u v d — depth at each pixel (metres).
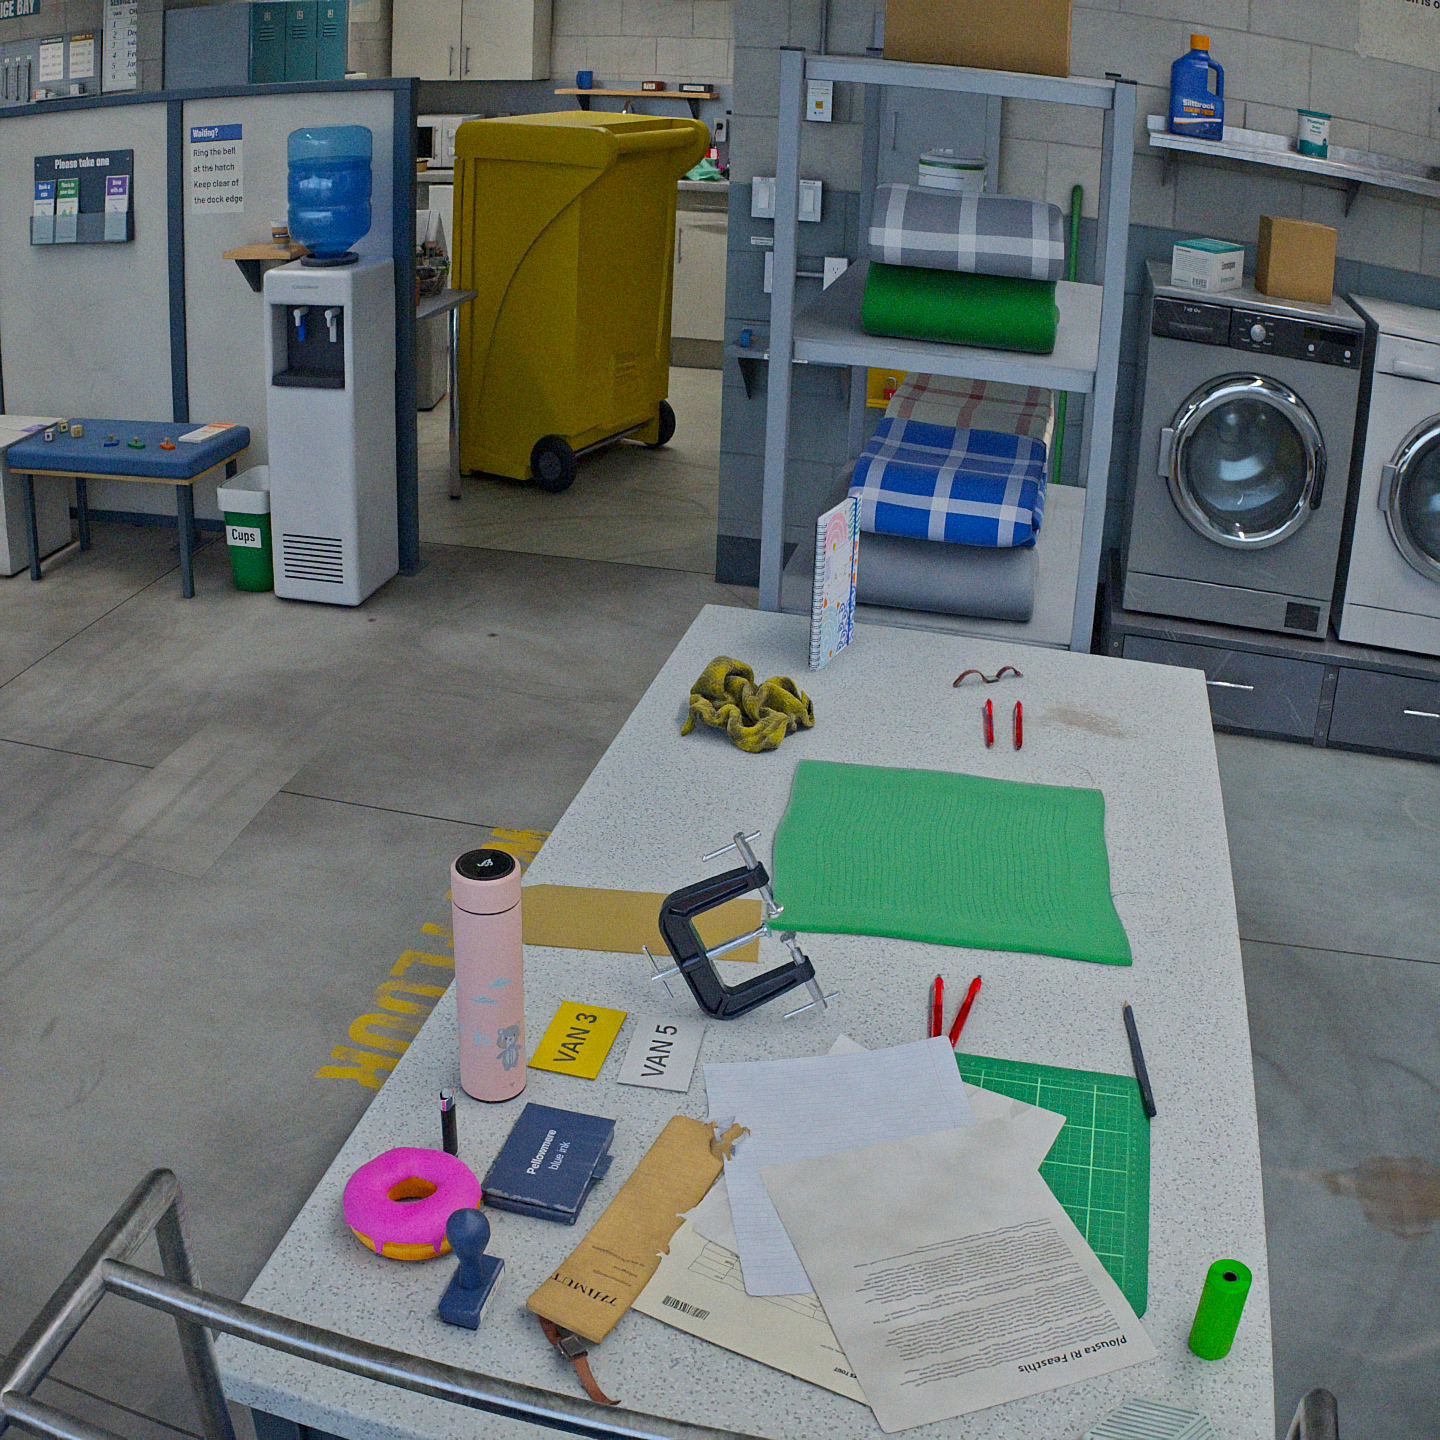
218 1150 2.545
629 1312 1.065
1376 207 4.189
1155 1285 1.089
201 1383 0.899
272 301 4.512
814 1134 1.249
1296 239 3.916
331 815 3.638
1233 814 3.798
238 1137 2.581
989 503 2.319
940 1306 1.070
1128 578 4.209
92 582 5.008
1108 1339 1.038
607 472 6.251
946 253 2.171
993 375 2.175
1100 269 2.897
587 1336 1.022
